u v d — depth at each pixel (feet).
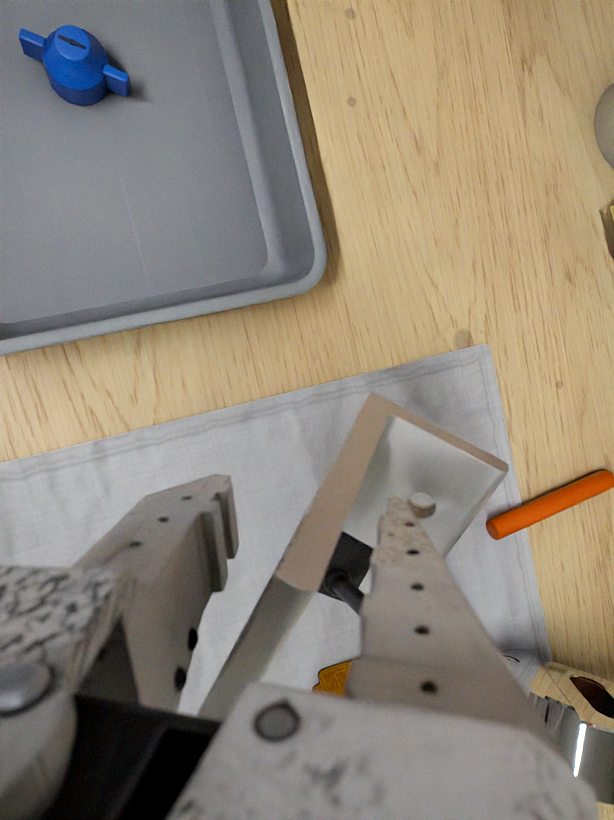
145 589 0.255
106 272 0.767
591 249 0.986
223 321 0.822
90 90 0.717
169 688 0.285
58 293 0.752
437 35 0.892
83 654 0.196
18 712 0.168
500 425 0.949
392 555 0.302
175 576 0.302
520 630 0.976
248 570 0.844
